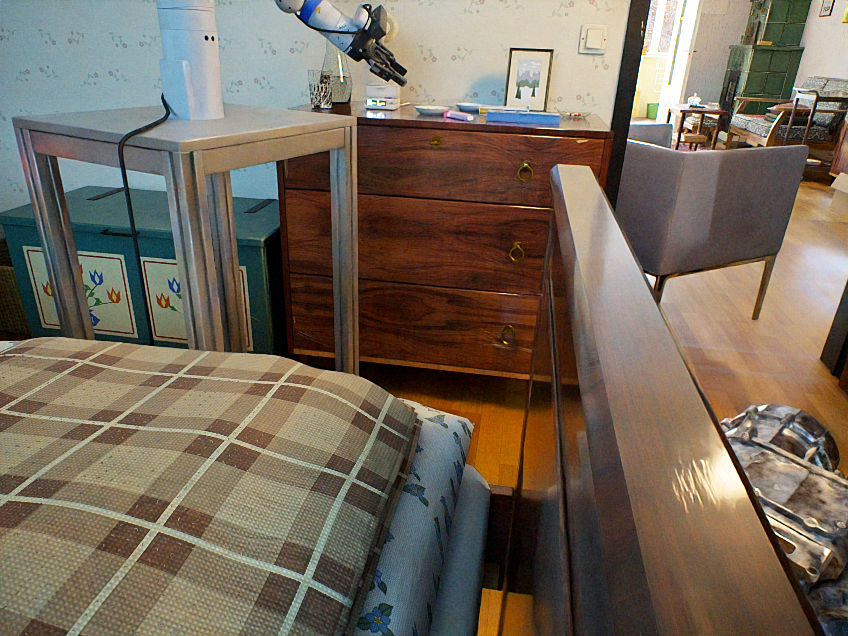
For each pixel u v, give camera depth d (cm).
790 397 200.5
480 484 79.3
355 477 51.4
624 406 22.7
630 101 186.3
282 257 177.2
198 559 40.5
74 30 206.0
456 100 195.4
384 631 43.9
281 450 52.5
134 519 42.0
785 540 110.0
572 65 185.9
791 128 590.0
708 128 691.8
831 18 658.7
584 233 43.9
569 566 29.9
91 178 227.4
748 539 16.7
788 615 14.5
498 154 155.6
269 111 121.6
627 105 186.9
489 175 158.1
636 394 23.5
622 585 15.7
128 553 39.5
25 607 34.5
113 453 48.4
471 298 172.9
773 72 732.8
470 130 154.4
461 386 199.1
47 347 68.3
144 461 47.5
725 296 282.2
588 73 186.1
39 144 99.5
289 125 103.4
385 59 150.7
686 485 18.7
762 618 14.4
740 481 19.0
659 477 19.0
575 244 41.3
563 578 29.3
